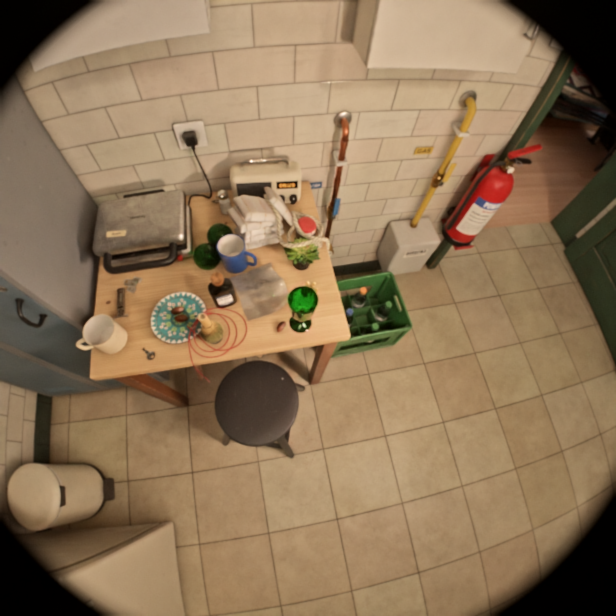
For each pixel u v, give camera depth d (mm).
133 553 871
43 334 849
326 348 1010
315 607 1161
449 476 1397
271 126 910
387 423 1494
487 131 1045
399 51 643
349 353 1610
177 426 1455
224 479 1368
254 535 1277
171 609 991
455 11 566
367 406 1525
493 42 633
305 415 1498
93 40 491
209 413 1487
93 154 863
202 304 884
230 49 695
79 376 1232
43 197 733
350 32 702
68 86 673
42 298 693
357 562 1241
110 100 737
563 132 2586
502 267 1897
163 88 745
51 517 957
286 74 777
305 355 1622
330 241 1501
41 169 729
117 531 1114
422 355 1643
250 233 916
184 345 852
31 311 728
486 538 1279
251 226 892
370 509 1334
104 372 812
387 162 1117
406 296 1787
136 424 1450
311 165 1072
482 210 1204
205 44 672
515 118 1003
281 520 1306
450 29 604
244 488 1356
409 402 1539
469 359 1641
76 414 1452
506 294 1816
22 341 862
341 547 1266
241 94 804
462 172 1222
